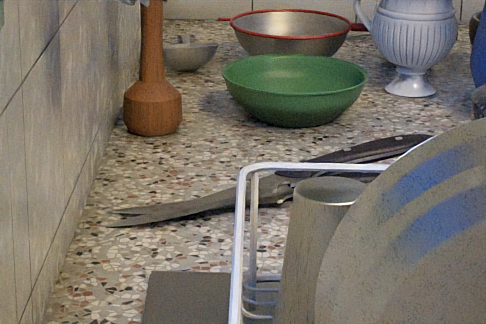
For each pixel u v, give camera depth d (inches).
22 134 31.21
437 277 21.43
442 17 54.63
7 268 29.67
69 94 38.91
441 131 51.63
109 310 35.51
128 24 56.16
